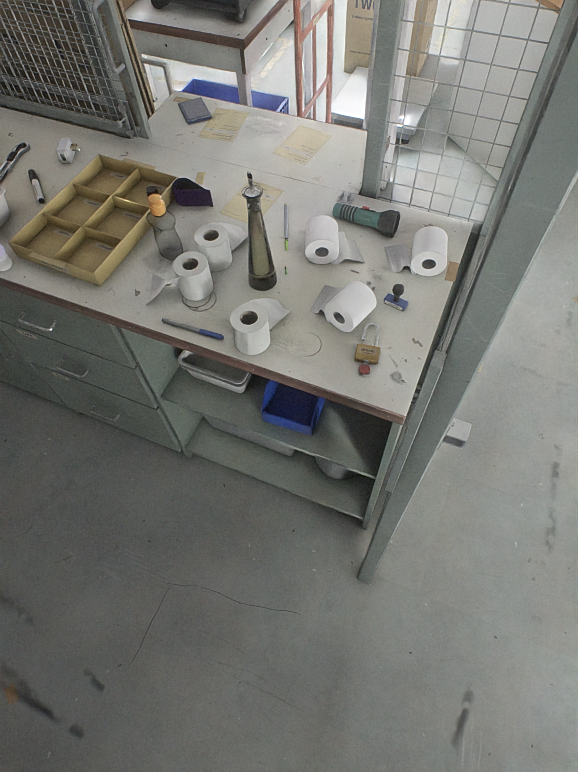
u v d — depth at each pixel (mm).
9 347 1640
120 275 1185
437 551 1713
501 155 2563
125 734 1481
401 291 1058
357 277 1155
